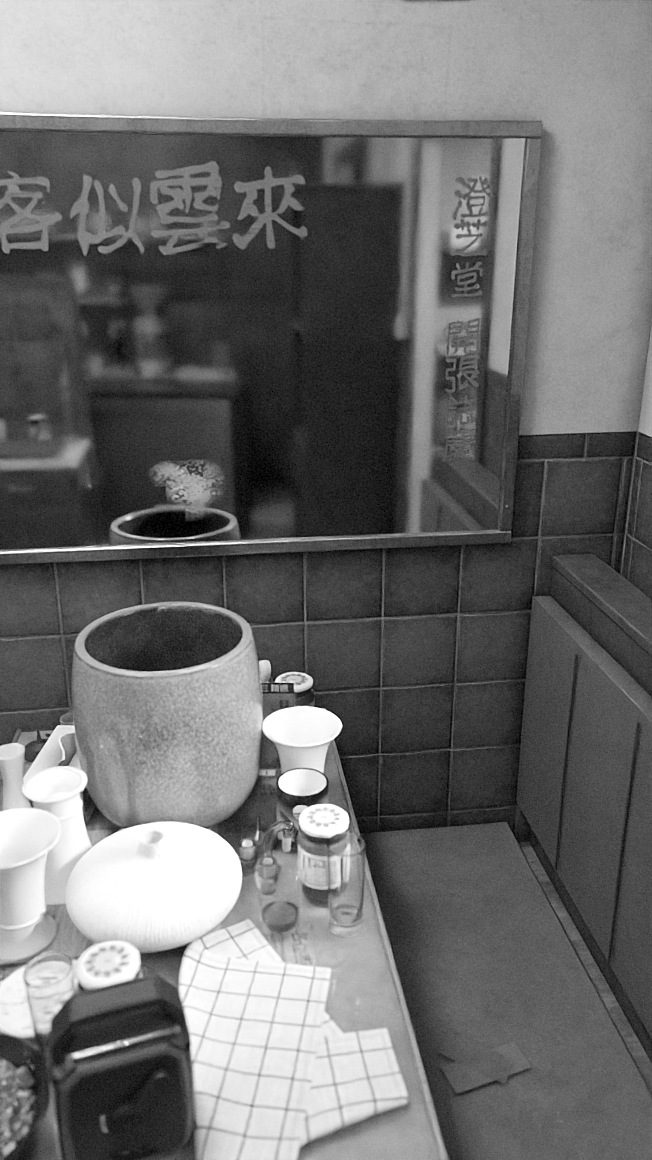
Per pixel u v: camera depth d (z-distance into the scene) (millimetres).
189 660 1593
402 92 1501
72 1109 894
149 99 1458
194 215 1511
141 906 1190
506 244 1591
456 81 1506
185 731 1329
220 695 1345
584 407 1723
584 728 1593
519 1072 1413
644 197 1607
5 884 1182
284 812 1404
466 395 1673
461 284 1604
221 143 1480
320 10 1447
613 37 1515
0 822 1252
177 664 1597
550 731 1759
